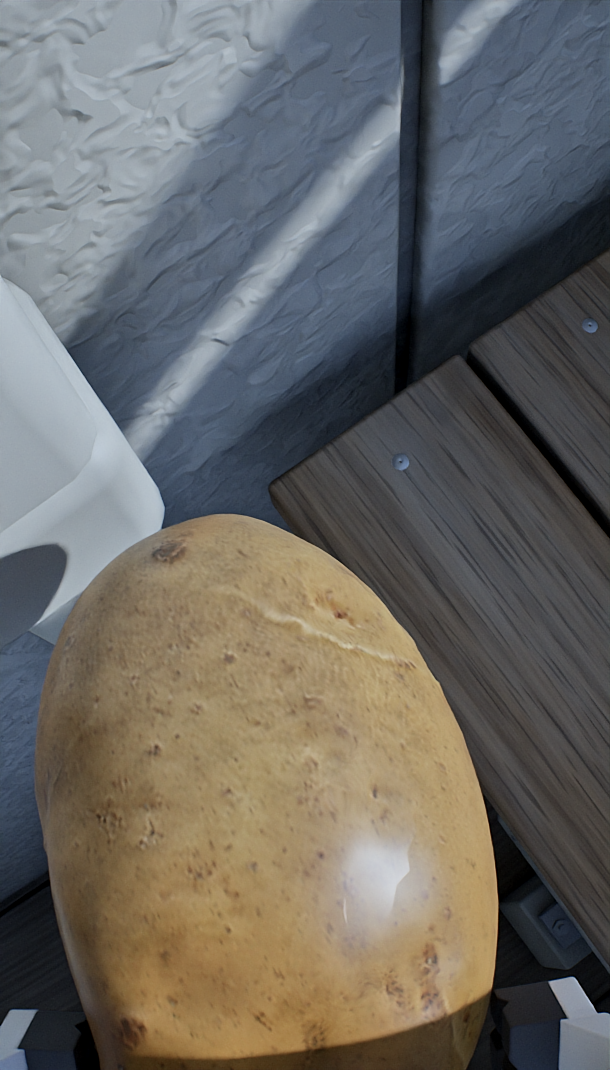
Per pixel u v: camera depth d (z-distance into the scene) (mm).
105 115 198
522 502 337
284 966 126
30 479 184
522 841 309
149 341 287
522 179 347
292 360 359
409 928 133
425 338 422
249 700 142
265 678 144
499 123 302
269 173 253
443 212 332
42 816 157
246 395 359
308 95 234
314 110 241
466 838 143
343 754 138
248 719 140
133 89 196
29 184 202
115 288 255
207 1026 125
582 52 292
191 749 138
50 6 163
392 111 261
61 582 226
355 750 139
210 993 126
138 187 226
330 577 160
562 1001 142
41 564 211
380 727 143
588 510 347
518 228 383
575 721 314
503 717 317
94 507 205
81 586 236
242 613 150
